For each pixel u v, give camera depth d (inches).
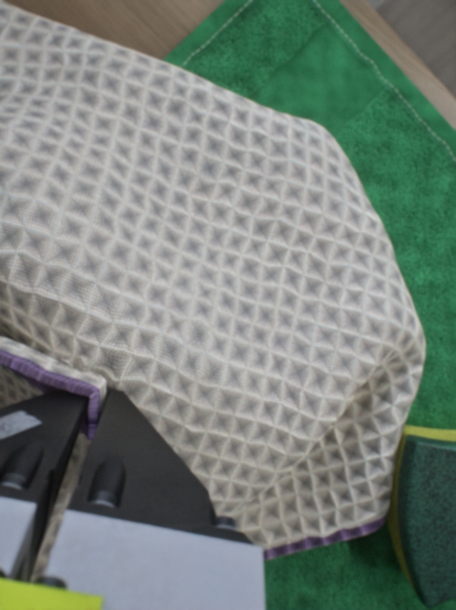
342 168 8.28
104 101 7.61
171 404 6.80
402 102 8.80
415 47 44.09
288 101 8.77
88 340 6.43
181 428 6.95
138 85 7.80
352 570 9.17
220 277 7.52
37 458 4.78
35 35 7.97
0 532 3.77
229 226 7.81
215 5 8.84
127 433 5.57
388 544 9.16
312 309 7.80
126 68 7.83
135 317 6.57
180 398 6.81
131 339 6.51
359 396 8.68
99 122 7.51
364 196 8.38
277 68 8.74
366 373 7.71
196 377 6.82
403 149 8.84
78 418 5.68
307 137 8.19
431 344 8.99
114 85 7.69
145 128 7.69
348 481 8.58
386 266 8.17
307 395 7.52
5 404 8.05
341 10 8.71
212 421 7.02
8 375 7.39
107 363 6.46
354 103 8.79
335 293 7.88
